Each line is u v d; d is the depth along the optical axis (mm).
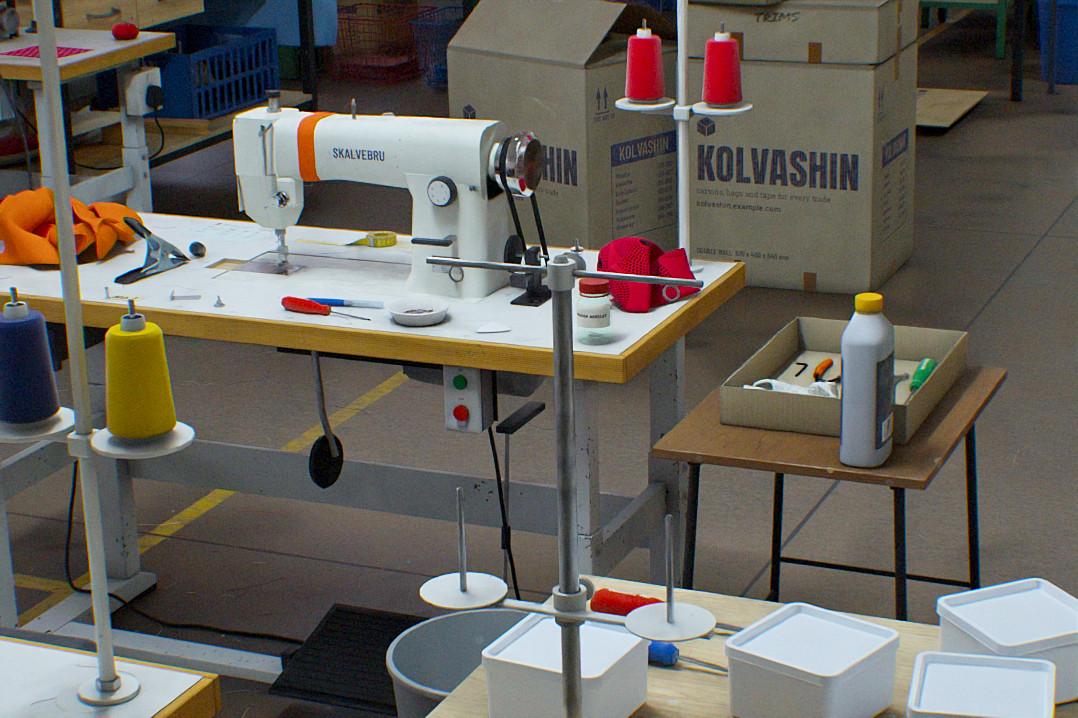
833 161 6011
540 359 3185
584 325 3185
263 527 4571
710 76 3433
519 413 3700
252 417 5247
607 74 6086
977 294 6077
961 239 6651
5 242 3789
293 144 3516
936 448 3116
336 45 10161
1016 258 6426
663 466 3656
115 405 2005
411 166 3440
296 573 4333
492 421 3321
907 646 2079
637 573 4285
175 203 7393
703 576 4262
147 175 6161
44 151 5782
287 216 3593
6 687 2164
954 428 3194
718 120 6112
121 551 4177
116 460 4121
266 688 3846
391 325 3318
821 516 4542
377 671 3689
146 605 4204
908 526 4477
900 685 2001
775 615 1980
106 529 4176
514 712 1921
